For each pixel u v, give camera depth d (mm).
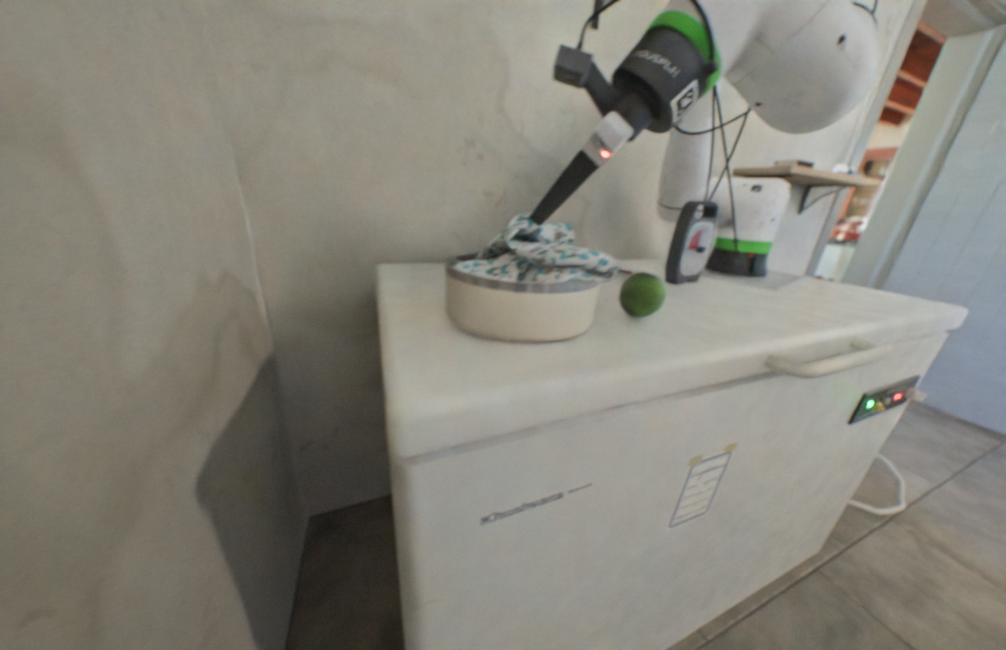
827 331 500
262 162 694
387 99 739
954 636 840
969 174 1706
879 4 1213
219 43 610
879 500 1239
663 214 960
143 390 369
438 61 751
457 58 763
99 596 295
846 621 857
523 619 446
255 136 675
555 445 344
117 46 372
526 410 302
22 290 251
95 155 330
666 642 722
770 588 923
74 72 313
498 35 779
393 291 560
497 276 432
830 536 1085
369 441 1031
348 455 1020
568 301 371
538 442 332
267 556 683
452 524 326
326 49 670
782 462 611
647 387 360
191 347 470
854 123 1397
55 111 290
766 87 356
